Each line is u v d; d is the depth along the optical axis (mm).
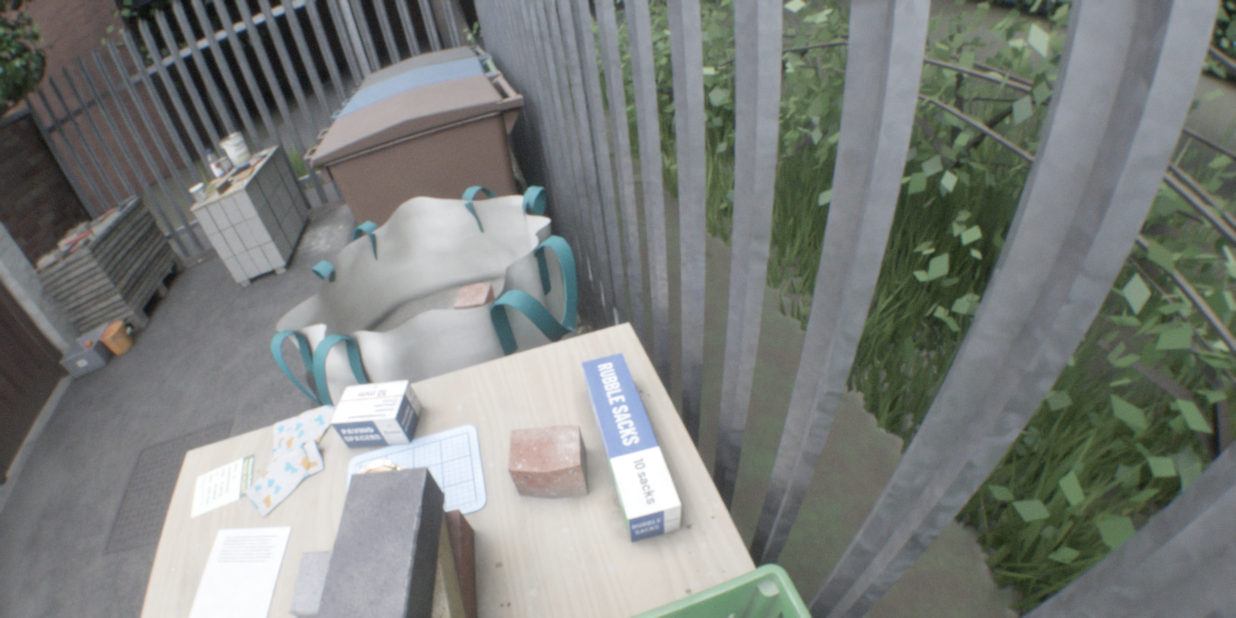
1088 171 154
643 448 685
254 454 890
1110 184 139
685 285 762
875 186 296
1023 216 190
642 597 605
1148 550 147
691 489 705
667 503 619
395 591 456
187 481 866
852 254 354
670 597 599
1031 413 227
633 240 998
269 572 698
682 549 642
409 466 811
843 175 327
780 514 620
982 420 260
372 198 1705
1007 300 220
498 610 620
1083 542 1078
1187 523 125
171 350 2722
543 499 733
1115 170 135
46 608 1466
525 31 1451
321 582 626
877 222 313
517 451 720
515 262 1165
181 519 798
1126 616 164
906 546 361
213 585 689
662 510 615
